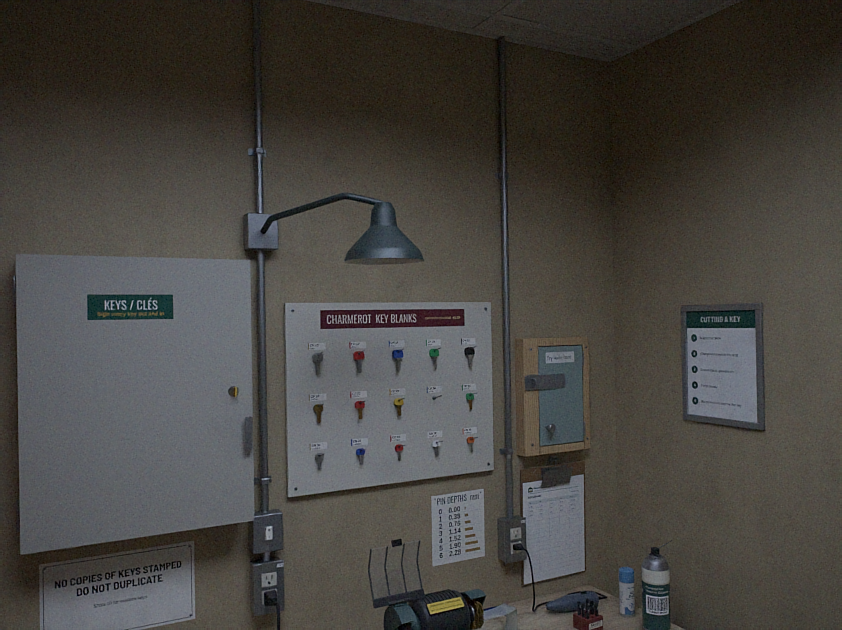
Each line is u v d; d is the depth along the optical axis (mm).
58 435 1366
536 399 1959
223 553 1599
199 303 1491
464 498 1894
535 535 1991
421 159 1845
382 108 1794
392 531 1796
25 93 1427
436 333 1842
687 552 1915
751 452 1739
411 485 1822
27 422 1342
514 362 1975
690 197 1890
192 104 1578
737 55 1758
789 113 1639
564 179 2064
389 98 1804
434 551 1850
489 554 1930
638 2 1752
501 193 1944
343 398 1720
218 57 1605
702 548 1872
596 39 1974
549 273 2035
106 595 1485
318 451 1689
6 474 1405
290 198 1680
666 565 1757
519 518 1929
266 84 1656
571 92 2079
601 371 2122
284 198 1674
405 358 1800
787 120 1644
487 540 1928
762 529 1715
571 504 2051
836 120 1543
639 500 2066
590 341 2103
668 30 1919
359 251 1399
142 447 1436
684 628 1928
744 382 1749
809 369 1605
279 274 1666
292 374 1662
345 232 1744
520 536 1930
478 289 1922
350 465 1727
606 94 2142
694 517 1893
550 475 1993
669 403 1963
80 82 1473
